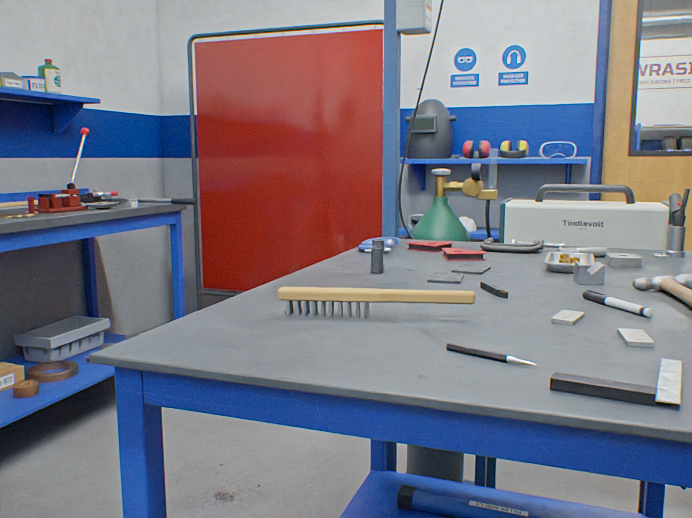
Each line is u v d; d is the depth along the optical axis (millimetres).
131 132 3496
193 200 2710
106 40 3278
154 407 796
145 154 3617
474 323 870
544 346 763
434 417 648
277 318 900
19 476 2197
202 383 740
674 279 1067
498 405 582
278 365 695
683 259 1412
